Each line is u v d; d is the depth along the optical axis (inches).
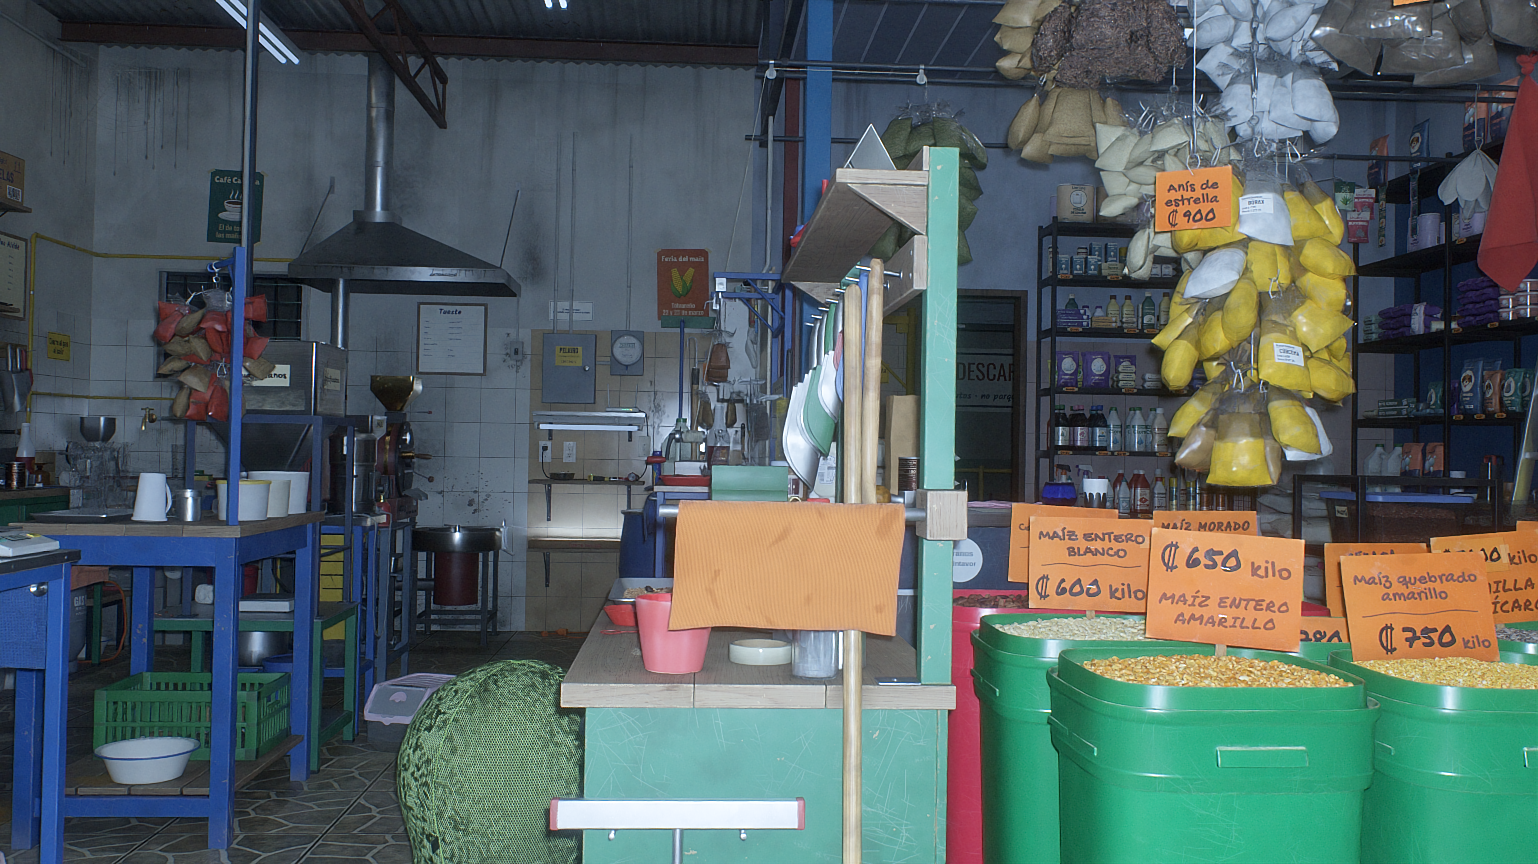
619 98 304.12
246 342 141.95
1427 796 63.64
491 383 301.04
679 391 301.24
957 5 258.67
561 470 301.64
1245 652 74.16
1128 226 296.54
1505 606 89.50
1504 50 273.53
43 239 273.49
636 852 65.74
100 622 245.37
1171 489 297.71
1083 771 66.42
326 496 195.69
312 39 282.65
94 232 296.21
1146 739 61.58
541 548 290.22
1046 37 101.03
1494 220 173.37
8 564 89.62
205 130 298.17
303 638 164.74
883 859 66.49
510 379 301.33
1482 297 254.67
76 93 286.77
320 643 168.49
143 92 297.48
